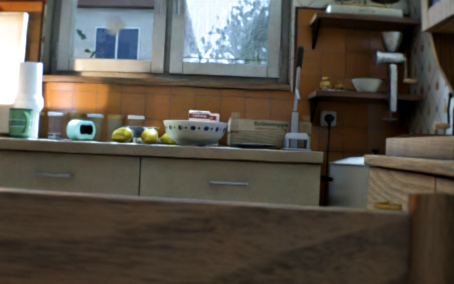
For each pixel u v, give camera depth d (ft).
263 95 8.070
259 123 6.681
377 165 4.401
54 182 6.199
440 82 6.760
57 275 0.983
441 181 3.120
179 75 8.496
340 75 8.058
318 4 8.103
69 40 8.455
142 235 0.991
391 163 4.011
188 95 8.092
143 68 8.428
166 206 0.997
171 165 6.182
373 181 4.634
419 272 0.872
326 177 6.748
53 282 0.981
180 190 6.175
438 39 4.737
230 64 8.408
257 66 8.401
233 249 0.970
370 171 4.748
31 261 0.986
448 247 0.872
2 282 0.978
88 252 0.992
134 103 8.097
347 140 8.037
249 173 6.167
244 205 0.980
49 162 6.205
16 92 7.173
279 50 8.401
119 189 6.186
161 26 8.436
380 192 4.402
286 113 8.059
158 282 0.975
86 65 8.443
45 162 6.205
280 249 0.956
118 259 0.987
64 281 0.982
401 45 7.997
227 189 6.167
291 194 6.155
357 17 7.414
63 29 8.460
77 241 0.995
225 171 6.172
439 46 4.735
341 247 0.935
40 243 0.992
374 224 0.927
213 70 8.410
